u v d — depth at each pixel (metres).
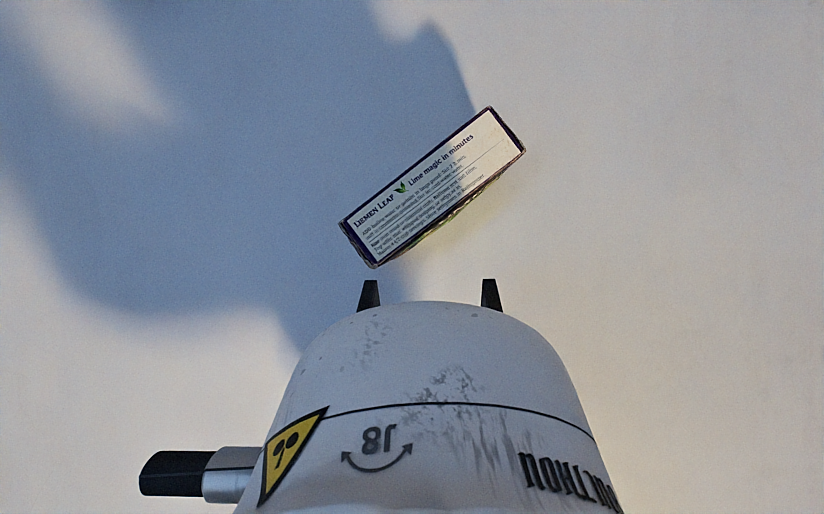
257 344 0.239
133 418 0.249
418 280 0.229
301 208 0.232
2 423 0.257
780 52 0.206
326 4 0.225
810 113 0.207
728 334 0.216
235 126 0.233
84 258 0.246
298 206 0.232
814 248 0.210
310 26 0.226
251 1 0.228
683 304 0.217
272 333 0.238
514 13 0.217
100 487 0.253
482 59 0.219
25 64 0.242
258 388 0.240
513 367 0.072
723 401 0.218
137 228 0.242
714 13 0.208
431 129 0.224
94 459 0.252
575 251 0.220
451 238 0.226
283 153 0.232
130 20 0.235
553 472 0.055
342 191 0.230
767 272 0.213
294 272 0.235
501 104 0.220
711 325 0.216
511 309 0.225
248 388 0.241
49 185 0.245
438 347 0.073
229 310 0.239
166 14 0.233
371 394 0.066
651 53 0.212
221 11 0.230
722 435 0.219
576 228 0.220
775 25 0.206
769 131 0.209
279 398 0.240
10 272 0.251
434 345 0.074
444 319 0.081
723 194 0.212
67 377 0.251
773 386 0.215
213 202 0.237
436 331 0.077
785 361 0.214
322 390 0.071
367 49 0.224
